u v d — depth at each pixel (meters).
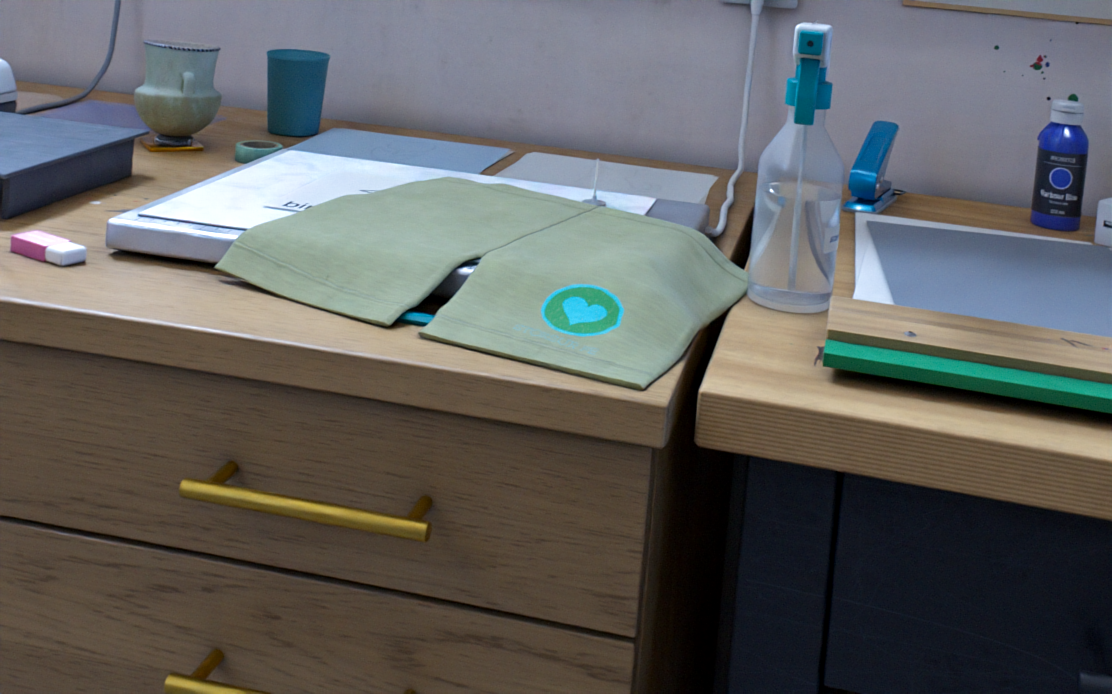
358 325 0.896
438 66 1.587
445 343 0.875
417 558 0.861
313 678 0.881
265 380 0.861
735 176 1.428
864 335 0.889
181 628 0.898
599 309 0.908
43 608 0.919
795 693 0.870
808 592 0.864
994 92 1.457
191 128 1.364
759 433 0.828
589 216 1.102
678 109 1.530
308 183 1.151
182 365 0.871
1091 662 0.818
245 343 0.861
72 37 1.685
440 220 1.043
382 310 0.908
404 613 0.865
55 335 0.889
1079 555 0.829
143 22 1.663
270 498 0.836
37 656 0.922
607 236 1.045
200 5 1.646
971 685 0.848
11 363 0.913
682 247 1.044
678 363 0.875
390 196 1.099
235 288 0.951
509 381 0.826
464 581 0.855
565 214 1.099
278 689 0.886
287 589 0.881
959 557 0.845
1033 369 0.868
